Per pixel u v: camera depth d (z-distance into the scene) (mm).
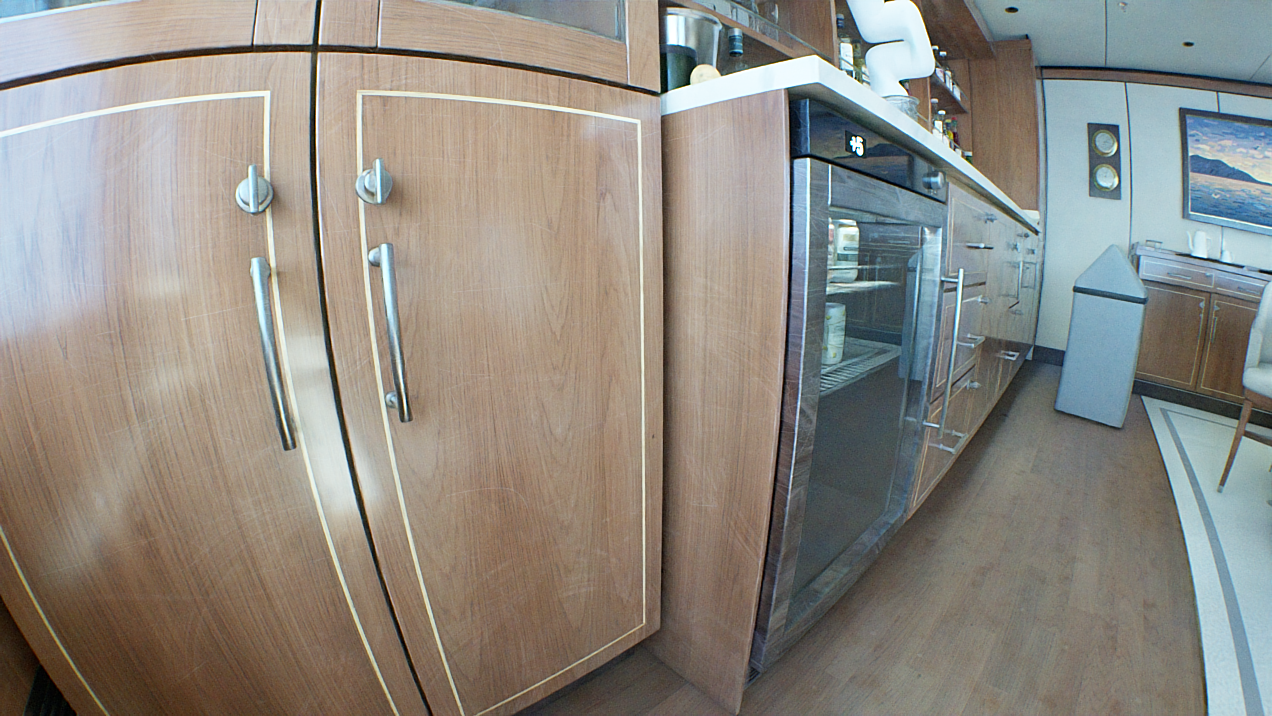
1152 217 1994
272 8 268
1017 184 2302
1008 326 1657
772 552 594
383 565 435
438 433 453
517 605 554
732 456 602
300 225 336
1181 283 1622
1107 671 567
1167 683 470
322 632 399
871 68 992
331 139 335
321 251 353
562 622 609
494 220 448
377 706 447
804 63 419
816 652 803
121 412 260
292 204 327
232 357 319
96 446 247
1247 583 568
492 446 495
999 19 1894
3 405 183
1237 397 1464
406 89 363
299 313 350
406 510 444
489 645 537
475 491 491
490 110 418
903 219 657
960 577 945
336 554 402
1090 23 1538
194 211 277
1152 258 1741
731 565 636
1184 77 1506
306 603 386
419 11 348
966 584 918
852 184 528
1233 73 1169
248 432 336
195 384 301
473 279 447
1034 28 1850
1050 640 696
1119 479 1225
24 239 180
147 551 281
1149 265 1765
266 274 296
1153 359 1913
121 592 262
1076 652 642
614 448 607
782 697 711
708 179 546
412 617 464
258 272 289
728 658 673
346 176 351
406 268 403
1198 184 1653
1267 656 370
